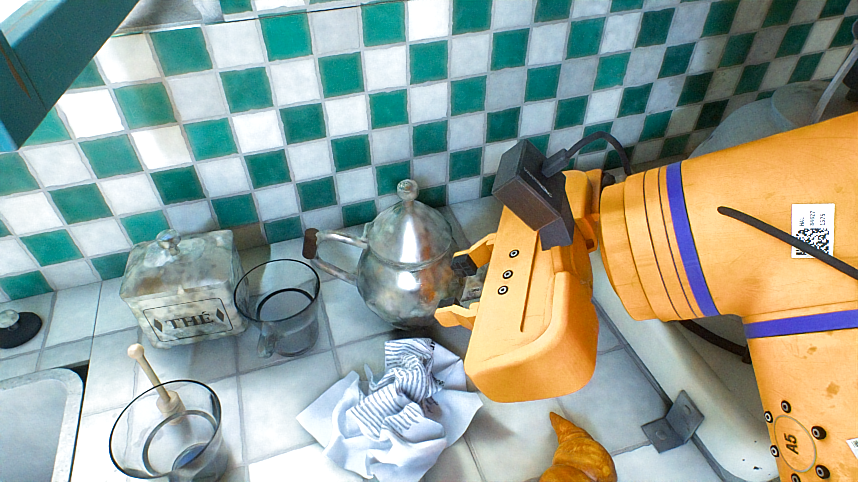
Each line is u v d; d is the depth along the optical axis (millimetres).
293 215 680
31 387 549
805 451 266
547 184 337
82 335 592
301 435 504
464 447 494
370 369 557
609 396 532
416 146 672
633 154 809
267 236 688
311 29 538
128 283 512
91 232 605
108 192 581
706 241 294
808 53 788
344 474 477
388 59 585
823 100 365
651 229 310
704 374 463
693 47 711
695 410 466
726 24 704
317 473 478
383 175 684
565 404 526
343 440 481
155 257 529
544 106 695
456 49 603
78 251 616
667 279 309
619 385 541
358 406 480
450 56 606
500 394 345
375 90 604
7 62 308
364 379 548
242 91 556
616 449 492
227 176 614
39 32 341
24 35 327
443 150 689
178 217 629
